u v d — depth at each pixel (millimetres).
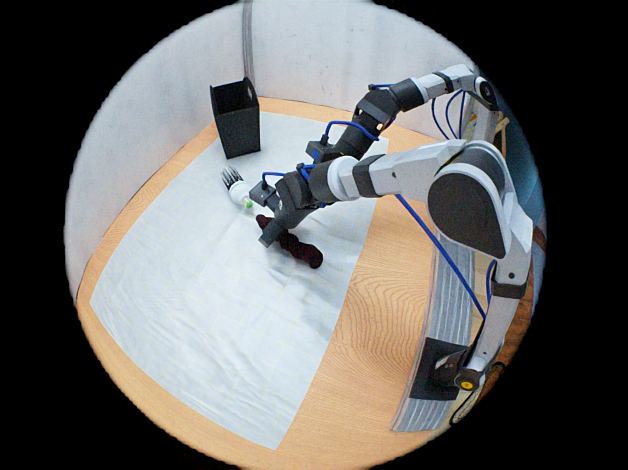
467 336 375
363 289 489
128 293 451
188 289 474
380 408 338
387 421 318
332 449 284
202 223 581
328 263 523
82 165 361
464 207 133
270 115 928
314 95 970
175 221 583
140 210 608
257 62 907
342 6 523
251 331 430
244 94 802
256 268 512
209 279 491
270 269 512
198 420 304
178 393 334
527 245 110
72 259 391
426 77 311
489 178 116
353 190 259
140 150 607
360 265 522
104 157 459
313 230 566
